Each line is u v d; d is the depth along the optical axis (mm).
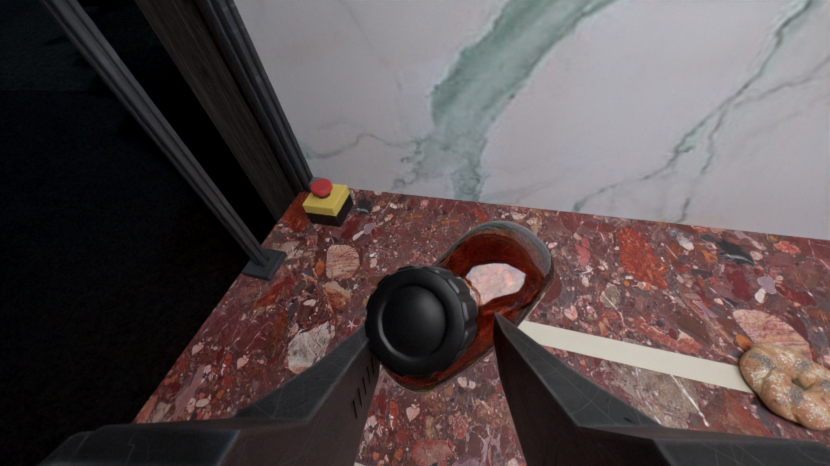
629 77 421
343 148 650
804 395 357
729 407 382
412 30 451
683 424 377
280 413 68
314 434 69
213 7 478
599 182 548
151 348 1553
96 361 1541
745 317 448
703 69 392
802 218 496
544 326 473
